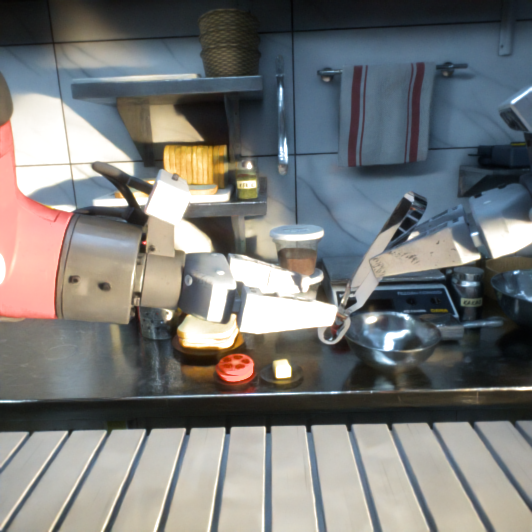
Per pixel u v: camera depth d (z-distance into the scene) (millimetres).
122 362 876
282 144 1138
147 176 1240
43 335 1017
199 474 592
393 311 965
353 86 1118
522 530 490
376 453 617
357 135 1144
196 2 1131
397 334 884
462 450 616
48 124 1210
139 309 979
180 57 1164
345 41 1147
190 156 1094
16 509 554
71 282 323
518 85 1164
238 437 662
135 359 886
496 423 669
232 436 665
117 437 673
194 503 545
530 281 1022
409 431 659
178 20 1142
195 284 349
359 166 1222
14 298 319
